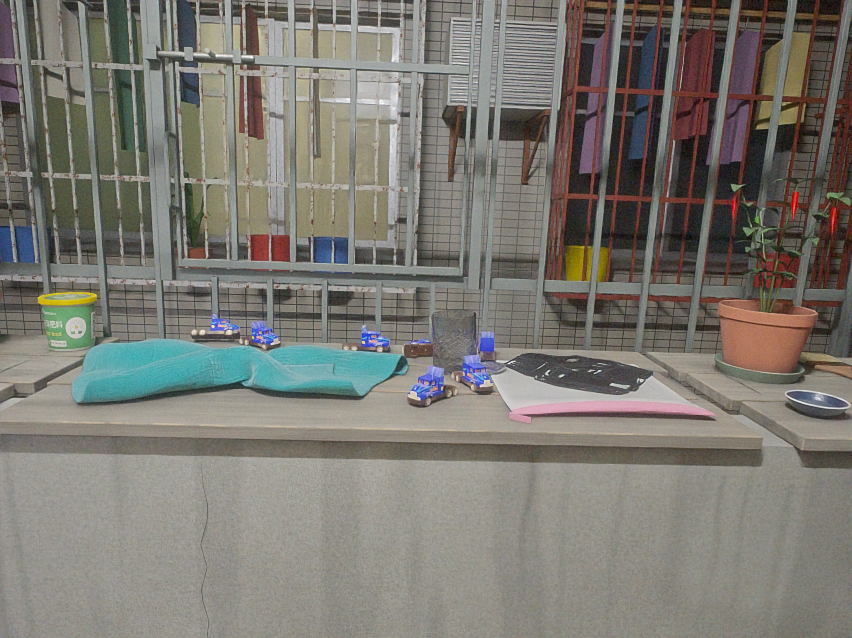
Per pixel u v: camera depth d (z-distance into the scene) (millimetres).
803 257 1218
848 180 3341
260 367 850
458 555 809
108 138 3263
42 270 1161
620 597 832
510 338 3457
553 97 1130
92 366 924
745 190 3428
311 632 825
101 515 776
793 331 985
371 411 806
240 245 3237
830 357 1184
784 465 799
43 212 1144
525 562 815
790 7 1114
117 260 3277
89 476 764
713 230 3469
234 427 739
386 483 782
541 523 804
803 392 904
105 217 3350
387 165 3350
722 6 3123
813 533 823
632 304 3443
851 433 793
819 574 837
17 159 3147
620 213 3458
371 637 830
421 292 3380
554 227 3332
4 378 885
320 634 826
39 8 2683
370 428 747
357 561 805
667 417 828
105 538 783
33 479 762
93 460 760
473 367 908
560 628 839
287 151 3314
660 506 805
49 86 2781
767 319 986
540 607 831
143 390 799
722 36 3154
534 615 833
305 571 805
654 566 824
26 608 800
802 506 813
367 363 977
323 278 1198
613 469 791
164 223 1146
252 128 2851
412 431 749
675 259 3377
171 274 1167
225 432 740
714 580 833
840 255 3394
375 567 808
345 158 3334
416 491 787
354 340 3424
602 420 806
